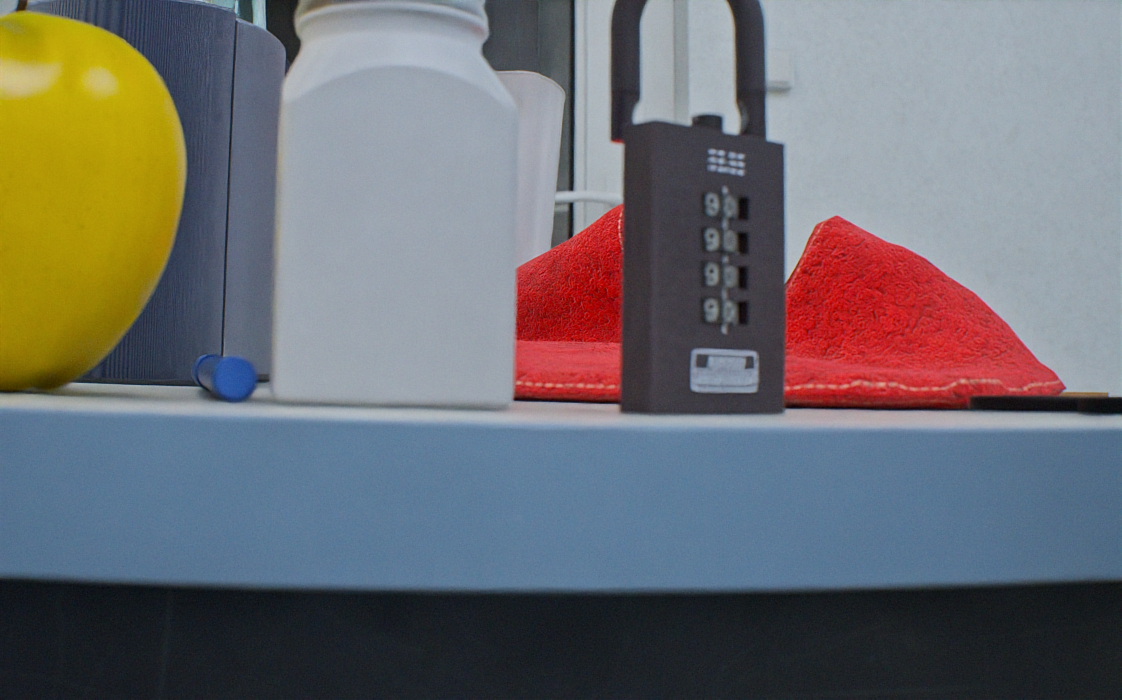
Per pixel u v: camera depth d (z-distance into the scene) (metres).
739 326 0.236
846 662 0.212
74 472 0.178
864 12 2.067
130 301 0.248
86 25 0.240
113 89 0.232
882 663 0.213
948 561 0.184
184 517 0.179
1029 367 0.327
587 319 0.455
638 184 0.231
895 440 0.185
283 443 0.180
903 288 0.352
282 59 0.480
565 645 0.210
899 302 0.351
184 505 0.179
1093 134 2.077
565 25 3.634
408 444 0.181
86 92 0.227
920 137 2.055
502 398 0.235
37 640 0.205
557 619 0.210
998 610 0.215
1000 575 0.185
